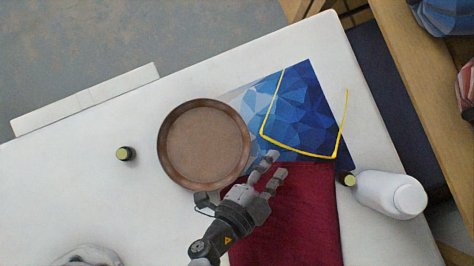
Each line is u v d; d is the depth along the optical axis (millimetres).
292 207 880
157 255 880
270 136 889
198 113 884
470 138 882
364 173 855
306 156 888
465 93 786
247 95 891
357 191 843
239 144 882
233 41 1752
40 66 1744
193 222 883
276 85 892
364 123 892
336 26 898
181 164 880
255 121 889
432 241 886
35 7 1752
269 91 892
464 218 885
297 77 893
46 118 895
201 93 892
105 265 830
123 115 889
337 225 873
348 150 889
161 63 1747
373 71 1399
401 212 692
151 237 881
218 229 714
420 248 884
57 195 883
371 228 884
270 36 898
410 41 888
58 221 881
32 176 884
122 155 829
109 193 884
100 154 886
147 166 886
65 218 881
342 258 872
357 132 891
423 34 889
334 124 890
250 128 889
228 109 872
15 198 882
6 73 1742
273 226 878
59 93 1741
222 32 1753
